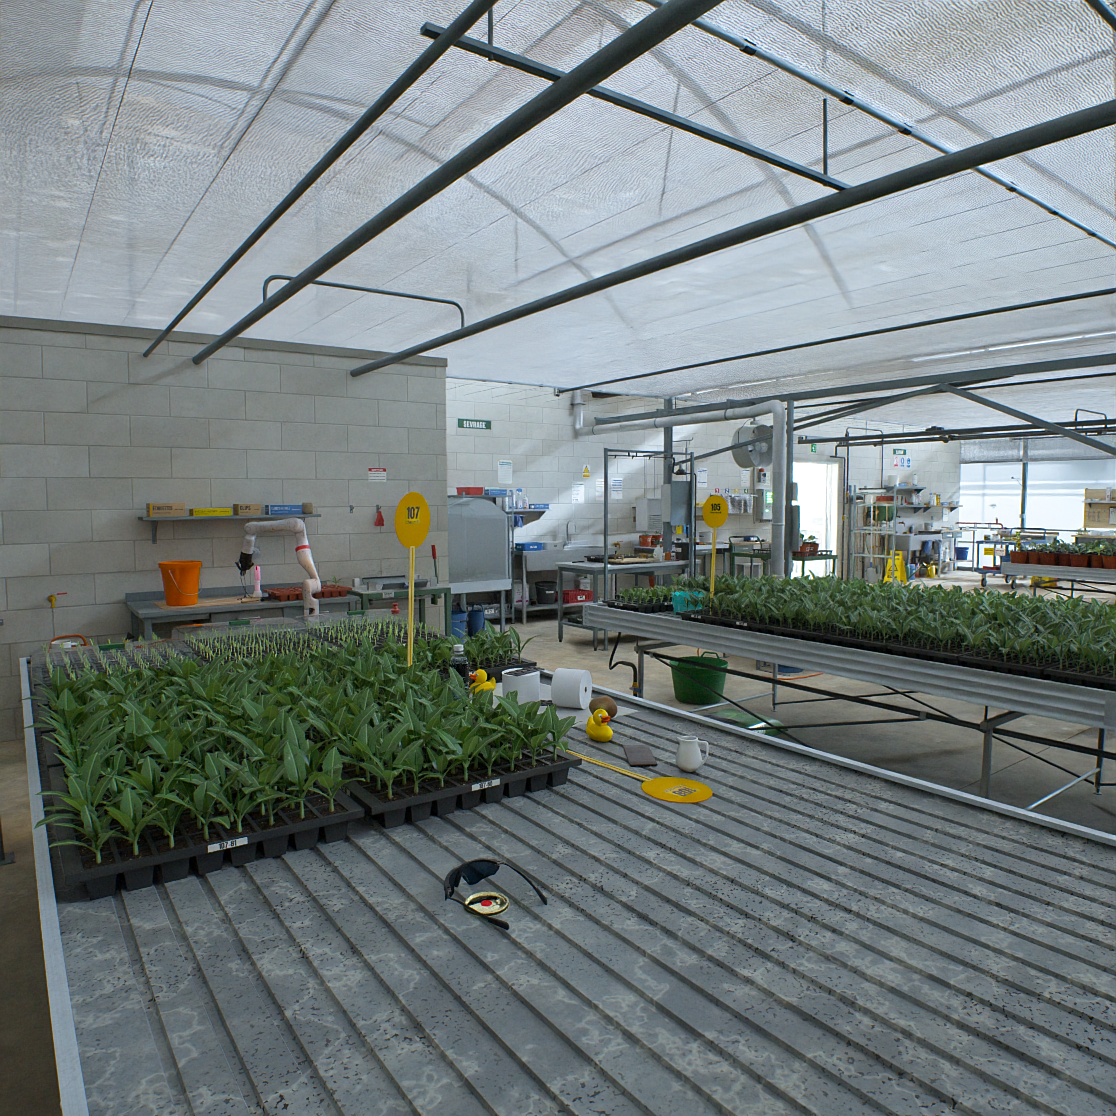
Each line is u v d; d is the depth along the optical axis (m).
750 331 5.986
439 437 6.521
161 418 5.283
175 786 1.533
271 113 2.531
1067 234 3.665
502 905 1.293
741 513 12.698
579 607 10.891
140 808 1.375
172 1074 0.897
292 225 3.602
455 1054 0.936
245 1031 0.971
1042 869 1.389
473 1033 0.976
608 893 1.345
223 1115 0.827
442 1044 0.955
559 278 4.539
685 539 11.997
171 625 5.403
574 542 10.749
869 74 2.246
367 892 1.343
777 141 2.767
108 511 5.129
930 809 1.686
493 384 9.881
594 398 10.821
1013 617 3.616
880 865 1.428
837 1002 1.029
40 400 4.855
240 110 2.501
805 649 3.613
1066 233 3.651
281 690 2.291
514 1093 0.871
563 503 10.625
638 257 4.144
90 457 5.045
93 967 1.098
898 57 2.156
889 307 5.166
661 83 2.373
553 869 1.432
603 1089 0.877
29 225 3.453
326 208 3.388
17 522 4.824
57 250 3.826
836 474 14.163
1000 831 1.561
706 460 12.159
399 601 6.403
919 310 5.256
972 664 3.042
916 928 1.208
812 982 1.084
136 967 1.114
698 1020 0.999
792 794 1.796
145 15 1.962
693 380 8.415
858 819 1.653
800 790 1.816
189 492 5.420
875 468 14.832
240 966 1.115
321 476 5.963
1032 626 3.265
